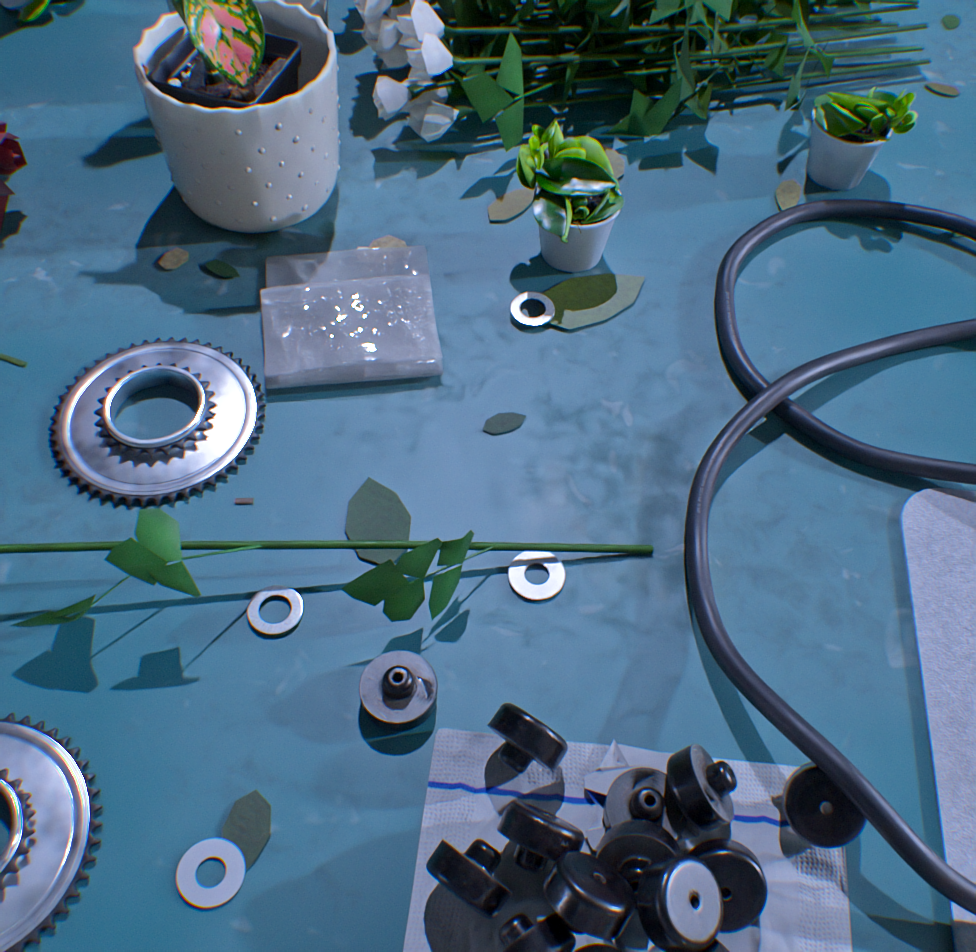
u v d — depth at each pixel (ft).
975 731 1.816
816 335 2.352
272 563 1.959
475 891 1.519
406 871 1.653
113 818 1.679
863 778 1.613
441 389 2.214
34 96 2.715
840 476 2.131
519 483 2.086
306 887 1.632
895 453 2.115
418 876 1.647
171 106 2.155
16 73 2.767
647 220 2.543
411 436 2.141
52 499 2.016
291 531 2.000
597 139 2.712
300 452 2.106
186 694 1.804
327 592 1.929
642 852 1.580
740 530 2.046
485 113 2.529
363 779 1.734
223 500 2.033
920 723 1.833
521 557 1.980
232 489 2.048
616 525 2.040
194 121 2.160
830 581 1.990
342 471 2.084
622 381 2.249
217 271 2.373
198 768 1.732
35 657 1.830
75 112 2.684
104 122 2.666
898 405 2.246
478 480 2.086
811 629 1.930
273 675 1.832
